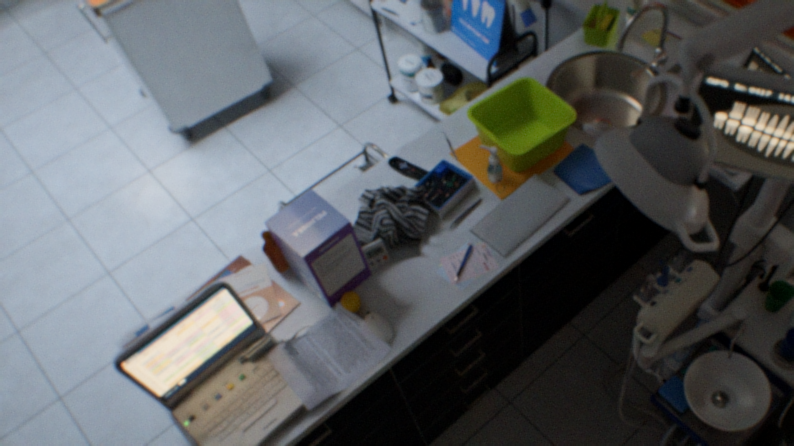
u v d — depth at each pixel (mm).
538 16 2775
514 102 2129
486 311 2019
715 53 896
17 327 2831
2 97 3574
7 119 3485
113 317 2851
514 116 2169
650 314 1664
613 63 2355
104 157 3332
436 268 1880
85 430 2589
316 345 1758
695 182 1045
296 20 3869
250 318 1687
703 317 1997
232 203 3167
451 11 2850
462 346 2053
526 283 2098
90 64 3700
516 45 2721
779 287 1805
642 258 2978
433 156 2097
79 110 3510
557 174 2048
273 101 3521
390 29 3815
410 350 1778
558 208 1977
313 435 1723
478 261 1888
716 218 2760
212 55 3085
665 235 2873
